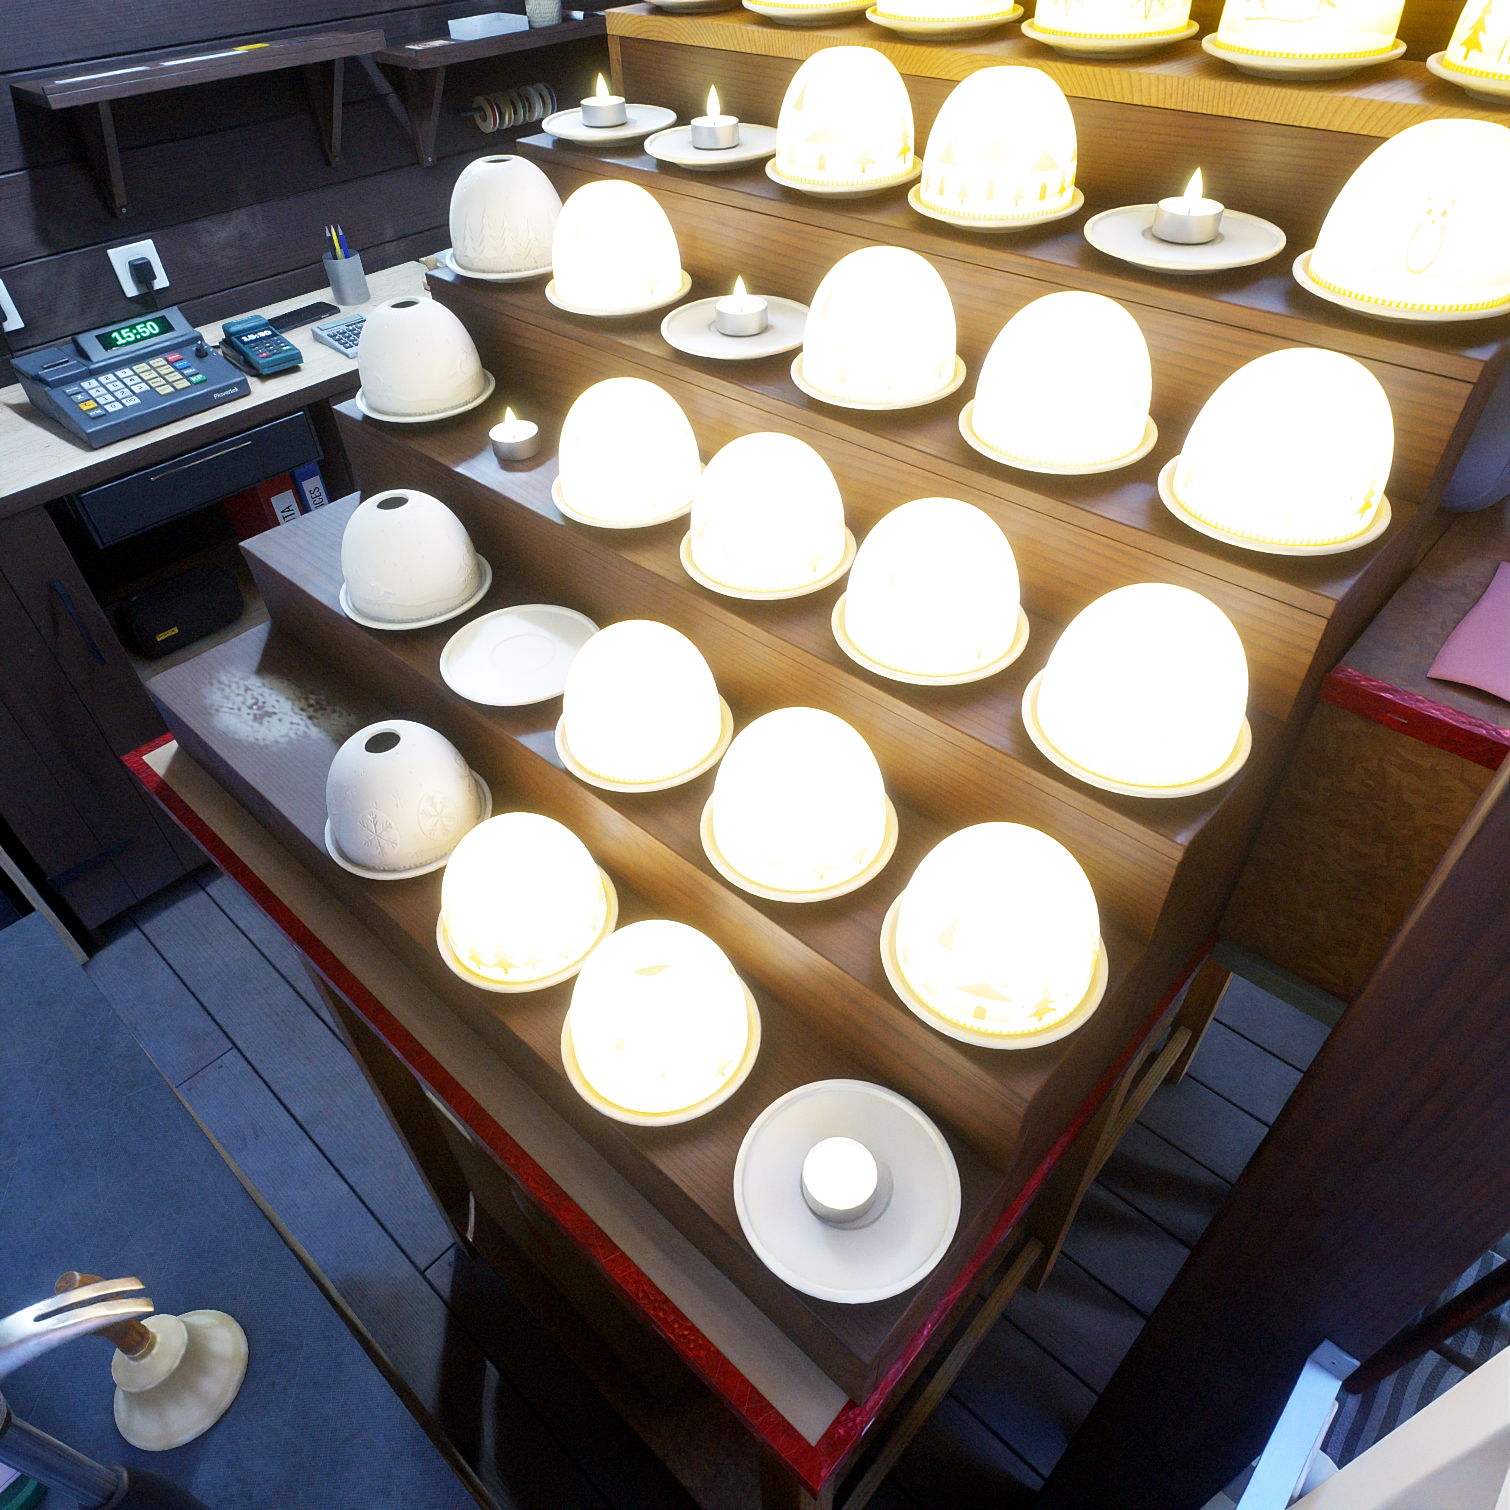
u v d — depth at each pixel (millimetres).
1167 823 507
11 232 1807
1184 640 481
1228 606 545
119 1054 864
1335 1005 690
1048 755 525
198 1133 810
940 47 734
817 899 563
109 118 1742
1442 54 595
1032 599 631
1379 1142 501
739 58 847
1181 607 535
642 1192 607
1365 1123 501
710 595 663
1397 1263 536
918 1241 508
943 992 497
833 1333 491
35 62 1730
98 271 1927
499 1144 639
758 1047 587
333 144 2095
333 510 920
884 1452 1270
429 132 2207
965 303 690
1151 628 485
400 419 836
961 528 554
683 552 675
